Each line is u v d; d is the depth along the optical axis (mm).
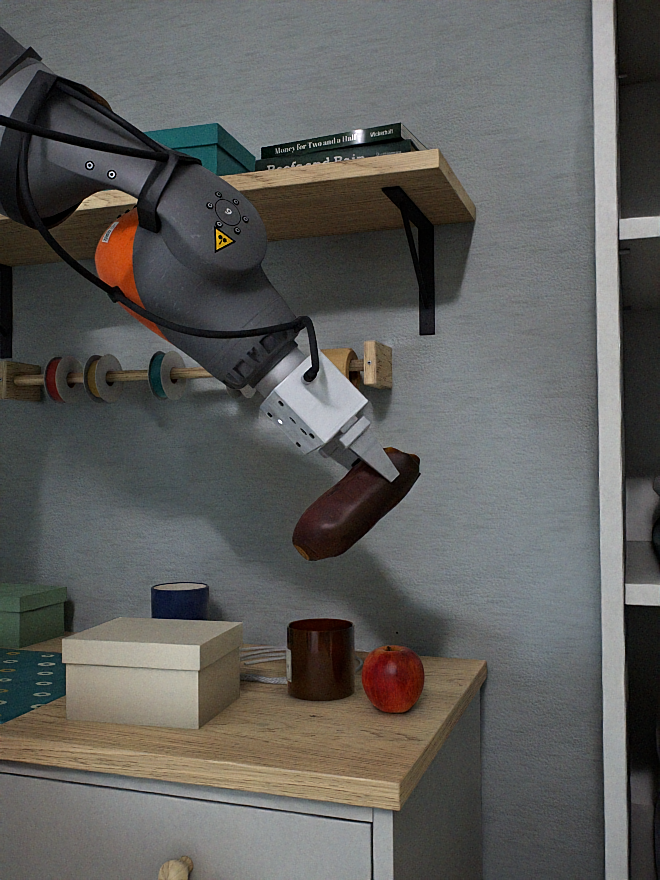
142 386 1360
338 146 1058
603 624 731
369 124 1245
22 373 1380
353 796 737
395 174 989
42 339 1424
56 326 1416
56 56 1425
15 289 1444
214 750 810
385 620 1224
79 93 749
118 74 1386
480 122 1192
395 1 1236
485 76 1191
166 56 1357
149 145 752
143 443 1358
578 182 1148
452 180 1036
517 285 1172
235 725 885
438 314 1207
